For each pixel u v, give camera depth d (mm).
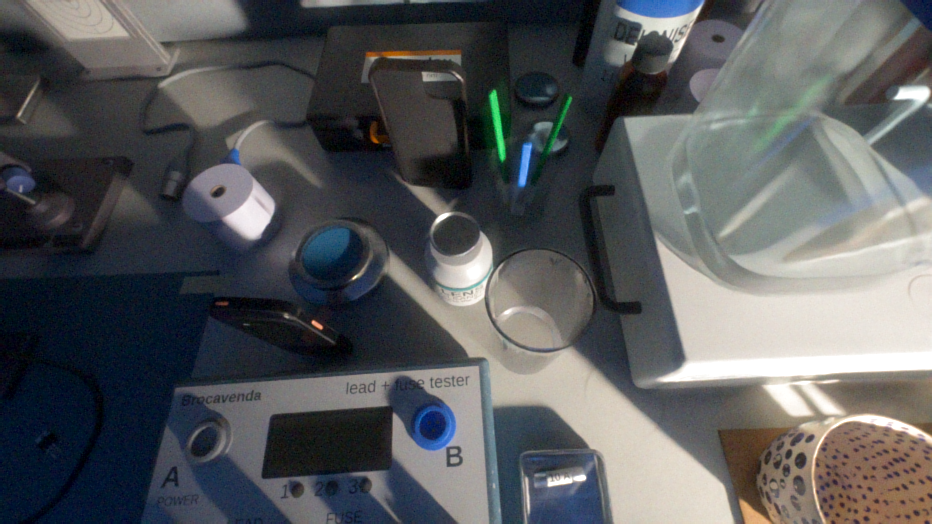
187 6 501
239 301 232
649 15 333
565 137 438
